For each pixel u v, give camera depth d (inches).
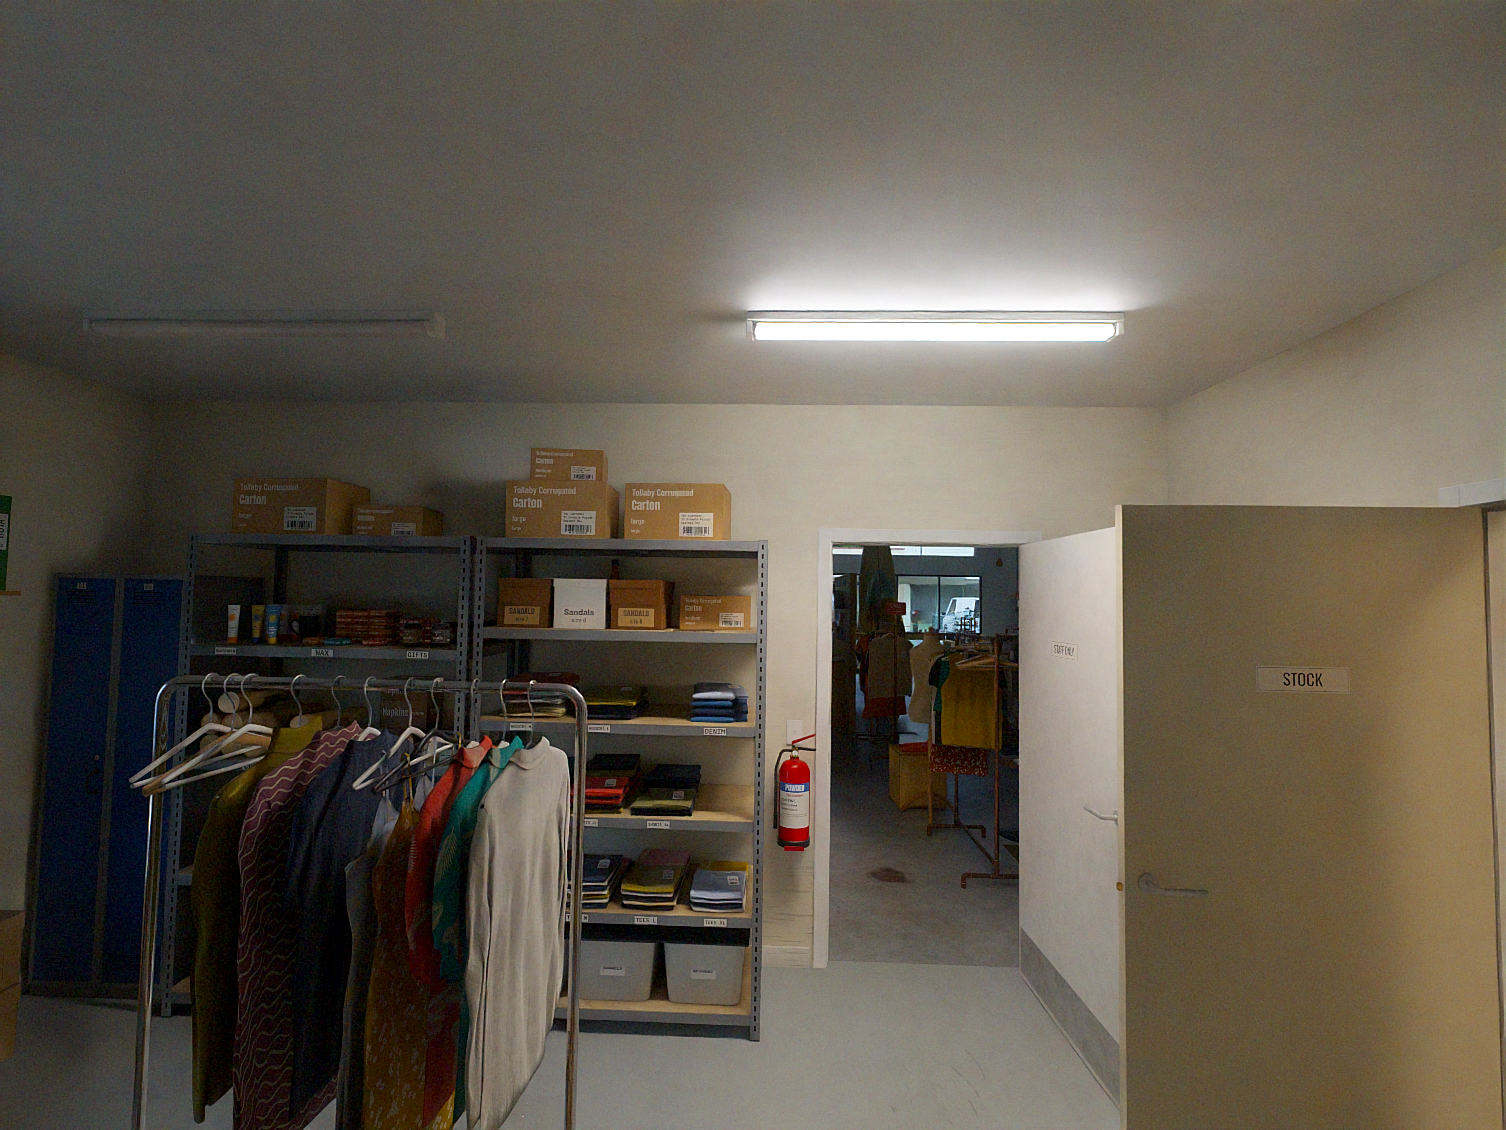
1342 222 67.33
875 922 146.73
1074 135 55.50
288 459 136.94
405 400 135.75
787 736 130.52
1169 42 46.17
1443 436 77.07
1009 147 57.10
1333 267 76.25
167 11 45.10
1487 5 42.92
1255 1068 71.11
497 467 135.36
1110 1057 95.33
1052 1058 103.89
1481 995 70.31
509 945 54.93
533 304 89.71
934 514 131.91
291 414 137.36
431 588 134.67
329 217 69.65
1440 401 77.48
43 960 114.98
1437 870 71.11
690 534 116.21
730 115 53.90
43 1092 93.28
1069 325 89.21
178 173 62.71
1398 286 80.47
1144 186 62.10
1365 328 87.48
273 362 114.43
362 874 52.49
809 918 129.10
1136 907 72.49
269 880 51.83
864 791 246.99
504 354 108.65
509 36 46.63
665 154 58.79
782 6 43.89
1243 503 109.61
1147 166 59.26
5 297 90.43
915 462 132.51
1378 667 72.37
